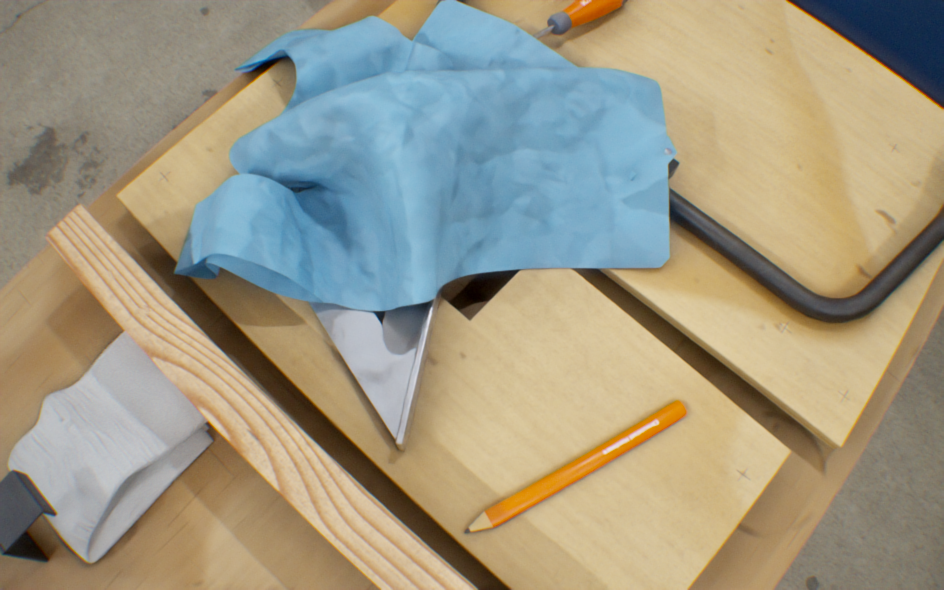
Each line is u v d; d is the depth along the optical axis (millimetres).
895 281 550
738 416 527
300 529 518
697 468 511
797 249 582
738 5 688
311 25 704
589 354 544
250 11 1680
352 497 443
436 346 544
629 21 674
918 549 1214
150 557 505
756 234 587
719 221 591
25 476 474
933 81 750
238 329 579
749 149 620
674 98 639
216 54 1627
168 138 650
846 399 532
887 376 572
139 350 561
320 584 503
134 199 589
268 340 543
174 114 1559
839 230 591
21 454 516
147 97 1578
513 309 557
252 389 469
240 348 572
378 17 669
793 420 557
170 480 525
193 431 531
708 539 491
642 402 530
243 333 550
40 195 1474
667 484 507
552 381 536
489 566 483
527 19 671
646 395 532
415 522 523
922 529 1229
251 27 1659
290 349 541
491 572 482
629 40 664
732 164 613
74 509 491
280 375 565
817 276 573
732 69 655
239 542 513
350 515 439
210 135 615
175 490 526
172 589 496
